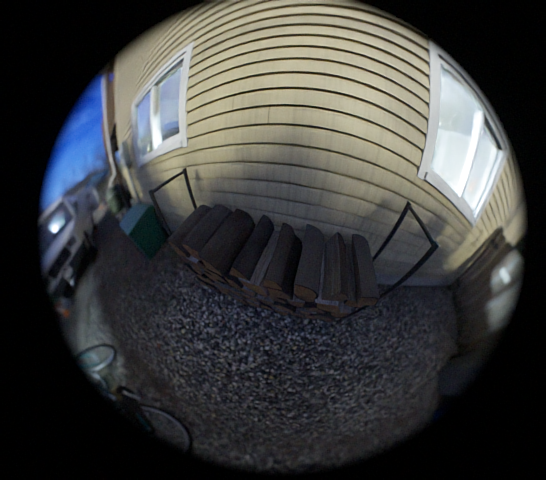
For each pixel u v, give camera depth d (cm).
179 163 74.6
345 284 49.3
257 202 85.7
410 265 85.1
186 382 30.1
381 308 94.7
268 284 54.7
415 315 75.2
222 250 60.9
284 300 70.5
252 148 61.7
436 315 59.4
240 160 67.3
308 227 71.5
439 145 75.3
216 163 73.0
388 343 63.0
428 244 63.7
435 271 77.0
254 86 34.5
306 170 64.5
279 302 75.2
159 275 105.0
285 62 21.6
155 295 86.0
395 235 71.9
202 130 55.2
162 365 32.0
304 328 88.5
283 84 32.8
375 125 36.8
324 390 41.7
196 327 77.5
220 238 63.3
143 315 62.4
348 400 27.0
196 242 59.7
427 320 62.0
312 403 31.9
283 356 70.5
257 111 46.1
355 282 59.2
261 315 95.9
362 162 52.7
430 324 55.2
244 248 60.6
